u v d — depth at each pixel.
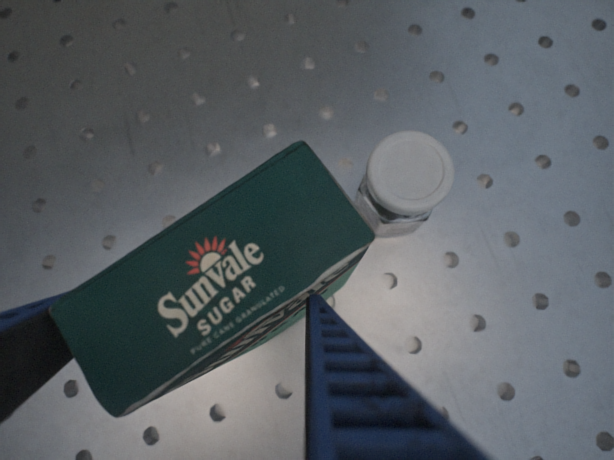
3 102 0.316
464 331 0.262
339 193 0.104
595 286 0.265
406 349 0.273
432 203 0.202
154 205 0.291
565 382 0.253
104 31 0.327
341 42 0.316
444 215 0.281
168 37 0.324
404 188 0.205
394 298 0.269
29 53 0.326
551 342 0.259
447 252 0.277
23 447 0.257
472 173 0.287
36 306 0.106
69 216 0.292
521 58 0.306
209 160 0.298
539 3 0.316
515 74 0.303
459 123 0.300
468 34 0.313
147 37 0.324
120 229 0.288
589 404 0.249
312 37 0.318
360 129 0.298
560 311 0.263
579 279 0.267
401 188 0.205
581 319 0.261
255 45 0.318
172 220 0.301
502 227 0.277
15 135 0.309
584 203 0.278
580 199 0.279
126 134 0.305
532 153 0.288
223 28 0.323
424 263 0.274
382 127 0.298
